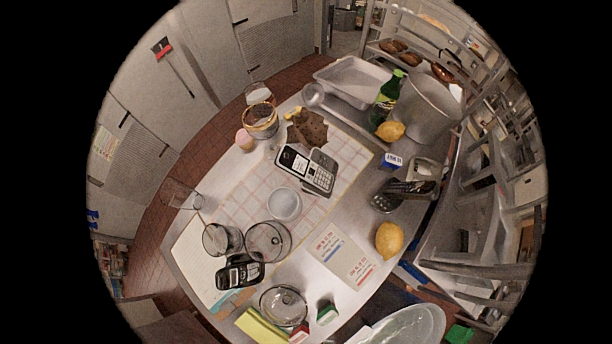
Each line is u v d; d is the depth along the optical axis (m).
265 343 0.259
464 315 0.867
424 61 0.592
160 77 0.617
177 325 0.528
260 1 0.648
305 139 0.444
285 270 0.363
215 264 0.354
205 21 0.511
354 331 0.385
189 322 0.682
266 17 0.919
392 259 0.371
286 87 1.750
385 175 0.439
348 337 0.374
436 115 0.328
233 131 1.545
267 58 1.513
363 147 0.463
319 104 0.508
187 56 0.715
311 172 0.349
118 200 0.703
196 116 1.391
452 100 0.357
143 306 0.517
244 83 1.649
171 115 1.053
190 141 1.529
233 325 0.300
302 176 0.333
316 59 1.996
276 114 0.308
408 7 0.542
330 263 0.369
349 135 0.476
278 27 1.161
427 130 0.399
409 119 0.422
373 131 0.484
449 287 0.328
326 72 0.514
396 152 0.463
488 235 0.189
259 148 0.460
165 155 1.223
